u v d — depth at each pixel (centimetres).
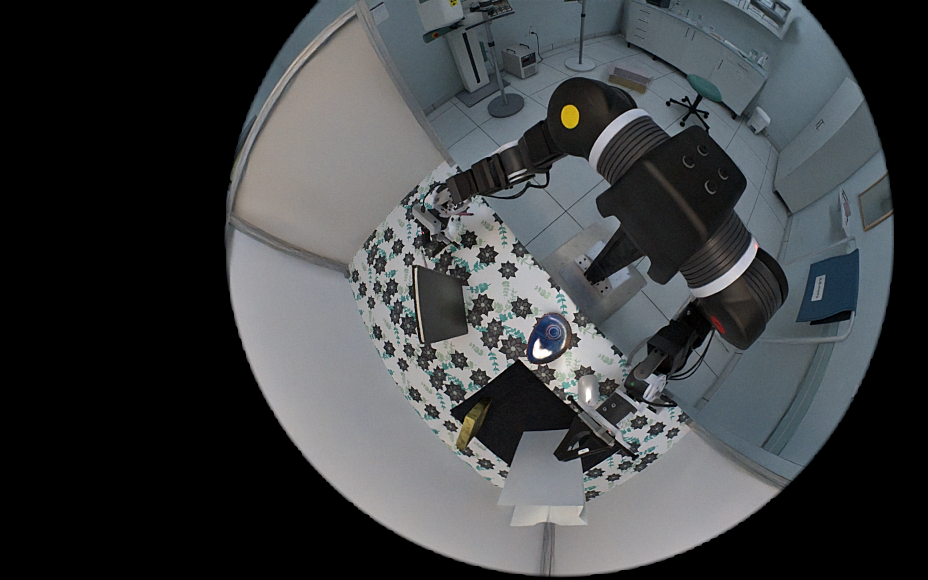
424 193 71.3
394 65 30.4
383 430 27.7
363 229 61.5
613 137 20.7
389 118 43.5
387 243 65.5
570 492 19.8
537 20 167.8
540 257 139.9
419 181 72.3
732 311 15.6
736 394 80.0
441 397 50.0
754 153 174.2
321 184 34.6
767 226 146.0
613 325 126.7
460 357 54.9
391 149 52.0
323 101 20.4
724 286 16.5
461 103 188.5
